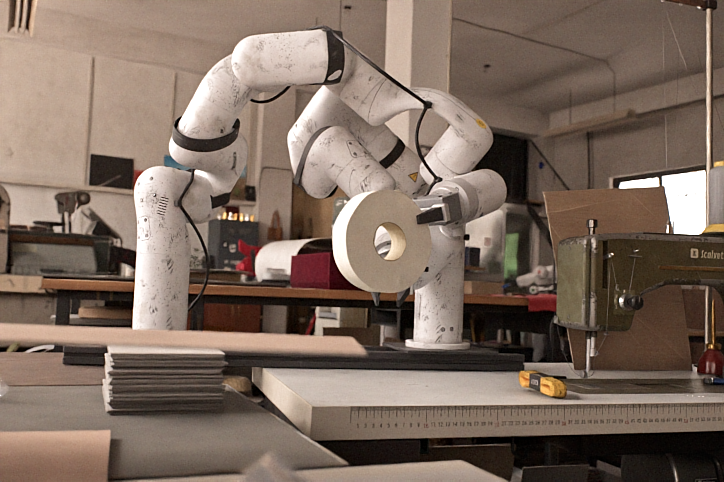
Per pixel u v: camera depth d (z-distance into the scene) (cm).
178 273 125.2
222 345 46.0
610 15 694.5
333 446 87.0
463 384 112.3
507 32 752.4
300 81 112.7
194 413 78.1
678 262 117.3
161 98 803.3
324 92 135.6
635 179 958.4
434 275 128.6
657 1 656.5
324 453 61.6
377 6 697.5
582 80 907.3
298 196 1163.7
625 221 152.0
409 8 491.4
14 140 726.8
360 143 131.2
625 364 144.6
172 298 124.3
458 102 115.2
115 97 778.3
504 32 750.1
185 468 54.7
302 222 1165.6
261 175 843.8
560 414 95.1
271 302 244.2
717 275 119.4
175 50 797.8
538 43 781.2
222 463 56.7
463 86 956.3
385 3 689.4
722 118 840.0
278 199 853.5
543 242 1062.6
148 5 715.9
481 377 122.8
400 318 399.8
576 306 114.2
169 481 50.9
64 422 70.2
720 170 124.5
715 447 110.7
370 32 769.2
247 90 123.8
